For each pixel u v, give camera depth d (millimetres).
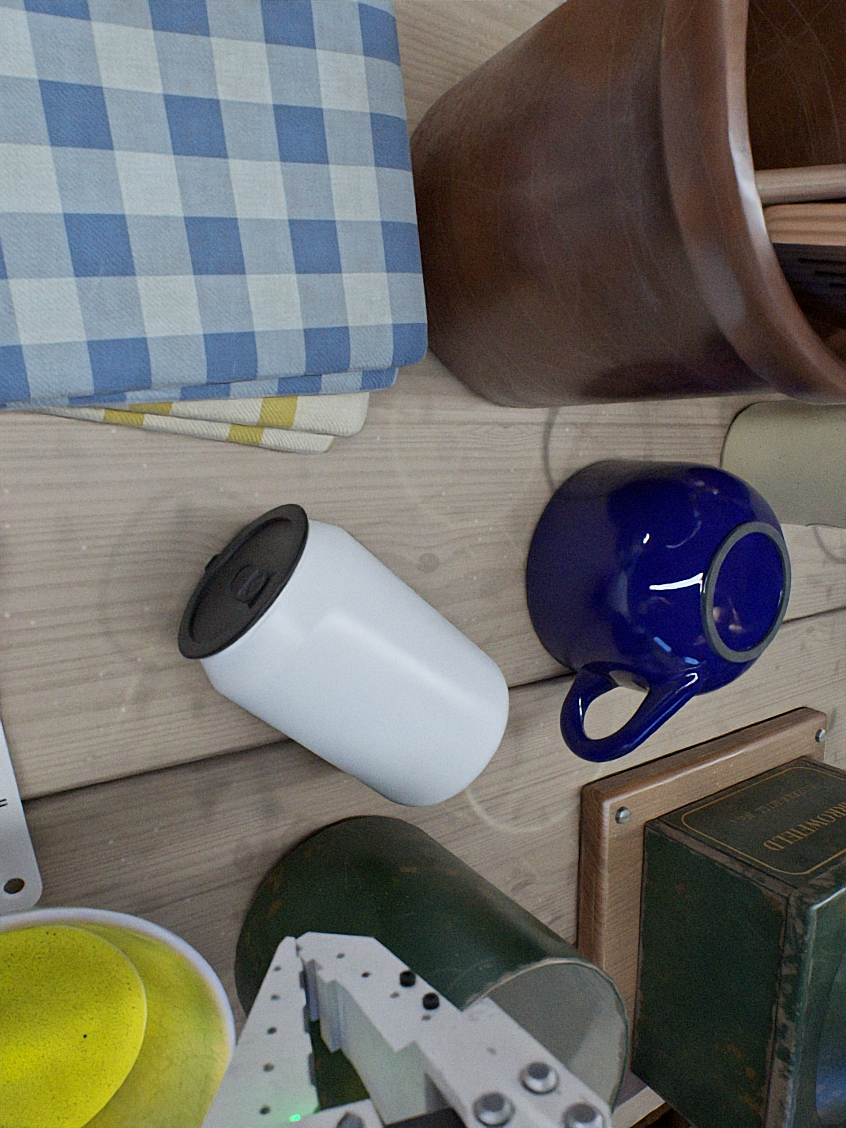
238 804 278
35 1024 214
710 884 348
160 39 181
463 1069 121
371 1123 115
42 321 175
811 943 303
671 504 290
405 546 301
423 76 277
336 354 219
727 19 147
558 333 233
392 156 218
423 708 235
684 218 169
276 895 276
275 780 285
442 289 260
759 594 304
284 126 200
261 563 229
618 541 294
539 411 329
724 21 148
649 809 382
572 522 317
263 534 243
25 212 170
